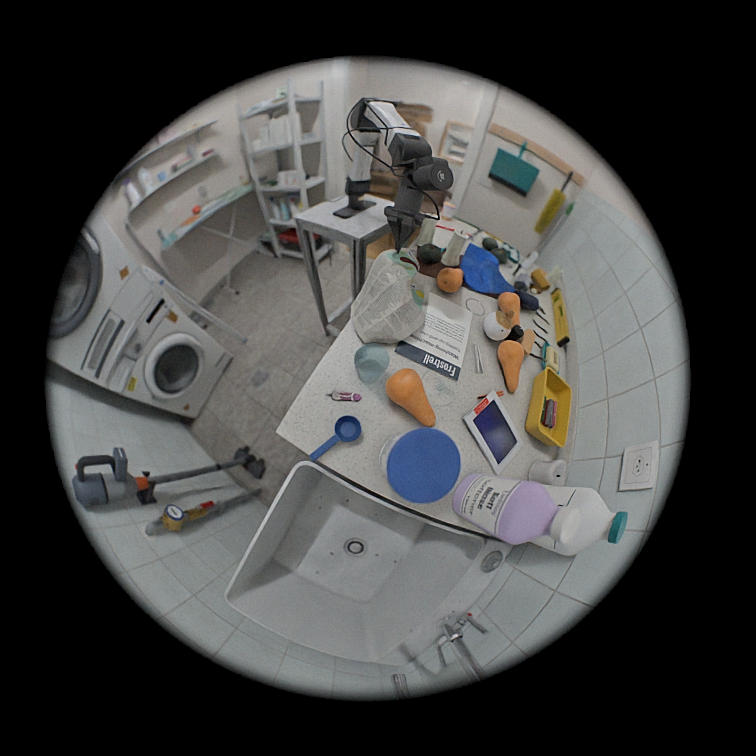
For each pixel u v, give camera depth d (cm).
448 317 43.9
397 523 57.8
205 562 30.8
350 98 71.1
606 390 24.2
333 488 61.5
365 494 34.6
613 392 21.7
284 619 23.8
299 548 52.4
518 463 33.2
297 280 162.6
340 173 98.2
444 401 37.4
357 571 50.2
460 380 39.0
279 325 145.4
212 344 107.0
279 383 129.8
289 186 91.1
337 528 56.4
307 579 47.2
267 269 168.7
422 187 24.5
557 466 25.9
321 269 168.1
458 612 22.3
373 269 42.1
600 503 10.3
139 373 58.4
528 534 12.5
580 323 39.4
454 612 22.5
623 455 13.7
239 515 71.0
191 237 97.3
